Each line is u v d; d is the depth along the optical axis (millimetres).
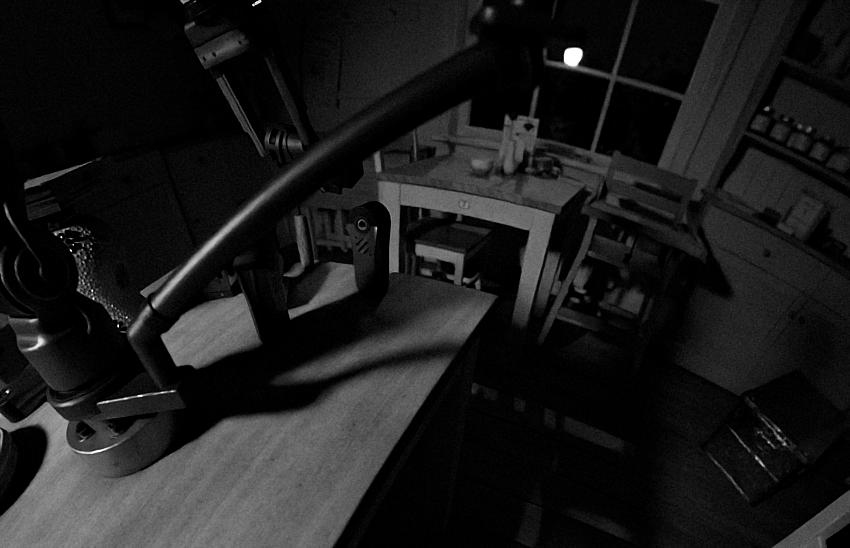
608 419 1504
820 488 1507
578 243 1624
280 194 167
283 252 2139
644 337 1308
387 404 393
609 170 1043
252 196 167
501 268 1997
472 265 2044
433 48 1038
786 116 746
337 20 972
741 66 738
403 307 495
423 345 450
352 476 346
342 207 1669
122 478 327
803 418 1194
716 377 1751
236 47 178
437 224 1417
